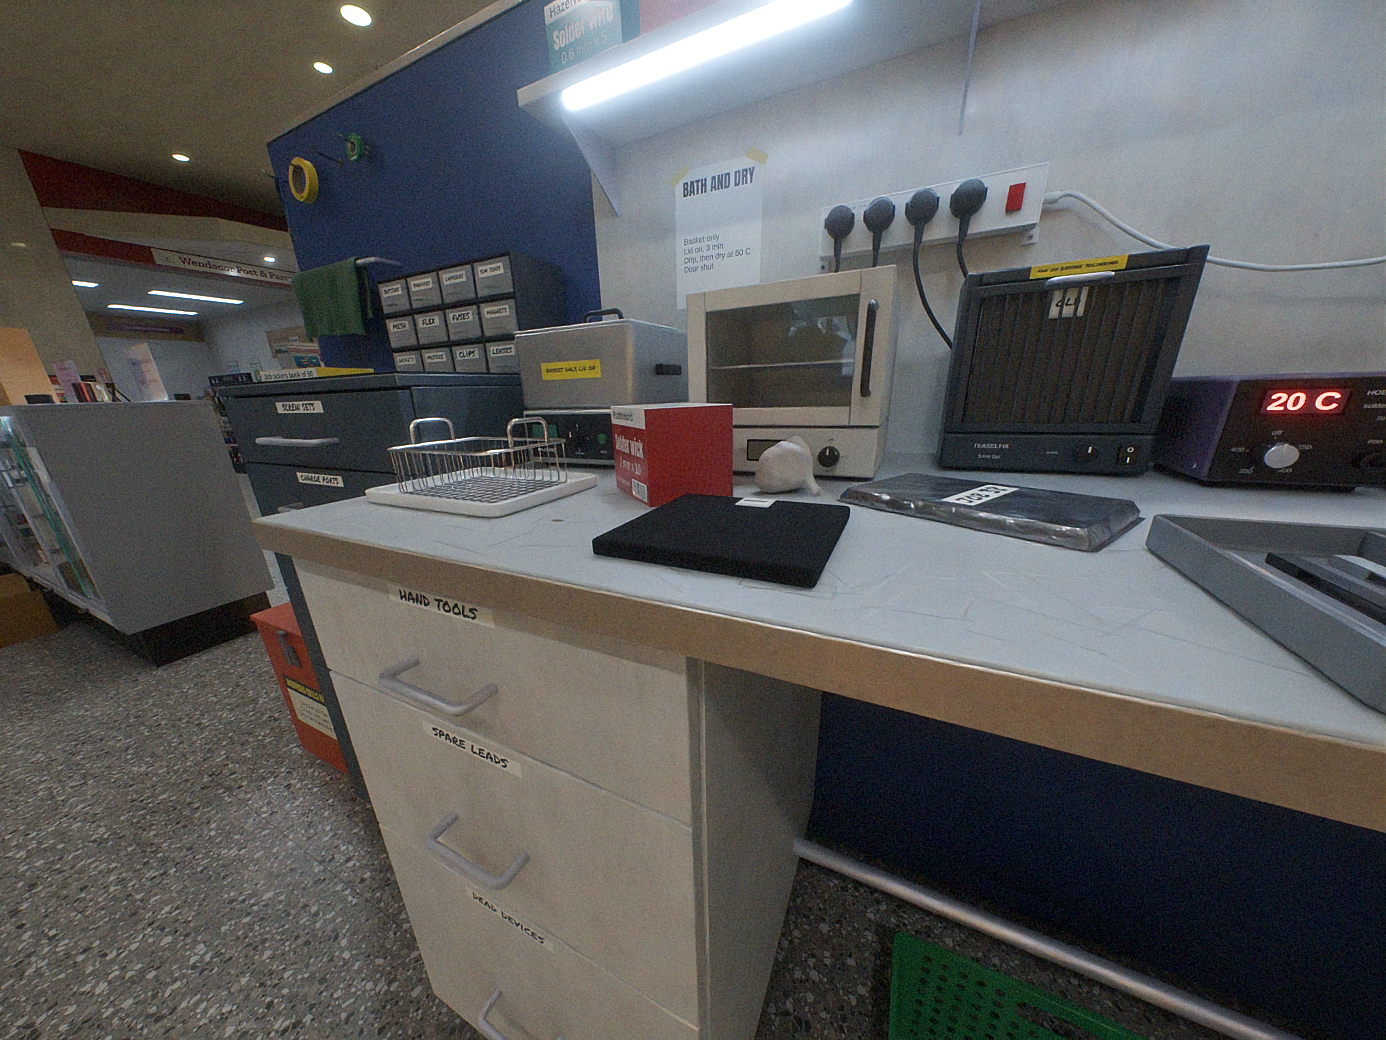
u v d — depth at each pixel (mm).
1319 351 493
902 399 684
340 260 1159
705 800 319
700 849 330
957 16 514
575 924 422
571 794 361
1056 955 618
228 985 786
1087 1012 566
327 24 3043
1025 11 510
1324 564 241
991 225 556
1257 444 395
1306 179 464
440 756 444
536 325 828
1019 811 793
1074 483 460
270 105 3846
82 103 3739
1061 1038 583
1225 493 403
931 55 561
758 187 687
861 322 447
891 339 486
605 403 596
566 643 309
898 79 581
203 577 1836
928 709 187
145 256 5119
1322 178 460
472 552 318
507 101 830
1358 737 134
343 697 509
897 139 598
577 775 350
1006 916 847
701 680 288
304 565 455
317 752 1271
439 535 360
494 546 329
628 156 759
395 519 413
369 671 460
